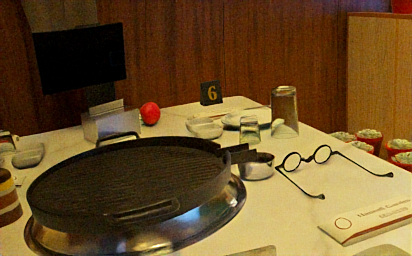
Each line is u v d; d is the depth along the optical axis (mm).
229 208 624
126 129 955
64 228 466
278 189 709
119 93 1557
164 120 1113
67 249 474
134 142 752
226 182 629
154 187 587
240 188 696
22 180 689
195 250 525
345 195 696
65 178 592
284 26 1921
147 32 1549
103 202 527
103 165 657
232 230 578
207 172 658
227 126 1053
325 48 2087
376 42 1926
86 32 970
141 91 1615
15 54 1254
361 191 712
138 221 493
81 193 547
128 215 483
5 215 532
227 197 637
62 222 462
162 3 1545
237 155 709
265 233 575
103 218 468
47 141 946
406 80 1826
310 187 721
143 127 1051
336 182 743
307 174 773
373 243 563
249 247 540
